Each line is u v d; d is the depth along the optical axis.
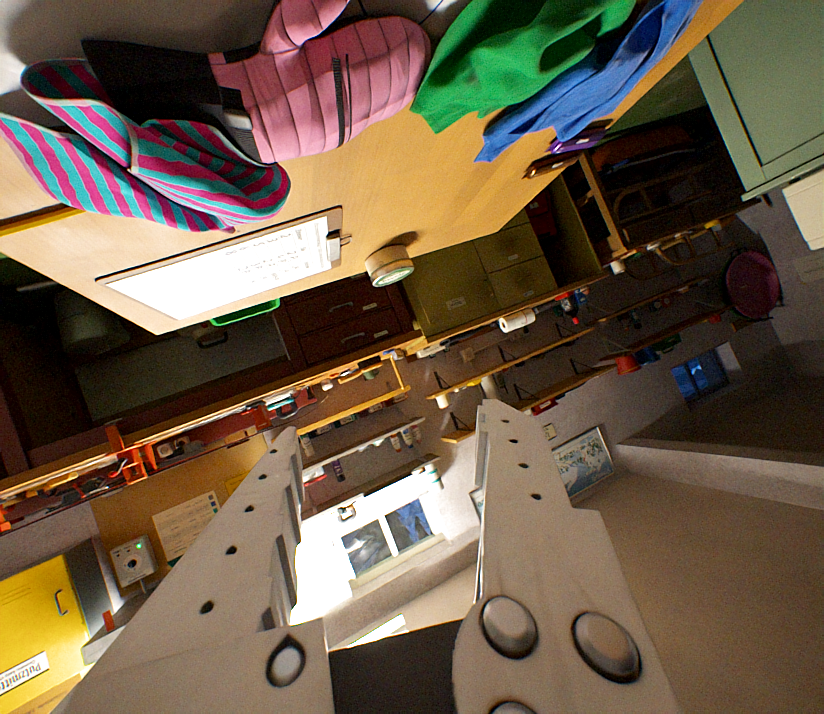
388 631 1.950
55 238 0.360
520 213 2.410
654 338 2.883
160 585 0.059
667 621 1.553
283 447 0.095
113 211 0.310
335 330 1.896
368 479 2.384
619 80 0.420
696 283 3.136
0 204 0.304
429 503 2.586
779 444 2.503
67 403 1.937
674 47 0.457
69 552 1.816
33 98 0.222
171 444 2.020
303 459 2.308
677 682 1.331
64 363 2.010
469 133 0.455
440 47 0.299
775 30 1.179
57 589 1.752
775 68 1.199
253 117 0.251
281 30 0.223
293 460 0.093
